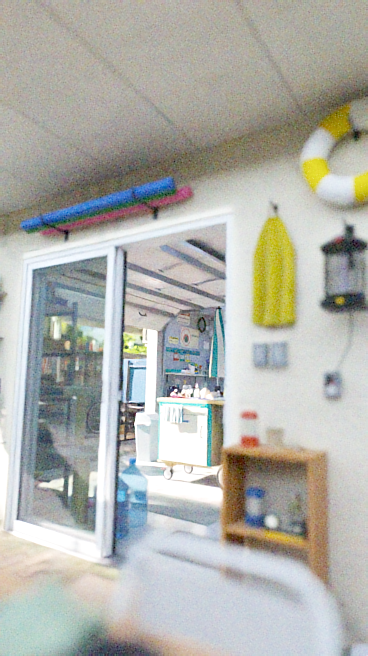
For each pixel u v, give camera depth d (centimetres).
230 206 236.1
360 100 191.2
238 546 202.8
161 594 80.7
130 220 276.4
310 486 173.6
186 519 344.0
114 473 275.8
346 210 201.0
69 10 158.8
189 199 252.2
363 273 178.4
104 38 171.3
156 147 249.3
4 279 345.5
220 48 175.0
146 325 654.1
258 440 200.0
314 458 176.4
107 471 272.8
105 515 269.6
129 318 613.1
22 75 193.1
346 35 167.1
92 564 256.0
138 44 173.9
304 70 186.1
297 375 204.9
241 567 72.9
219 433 476.2
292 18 160.0
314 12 157.2
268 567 70.5
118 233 281.0
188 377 763.7
